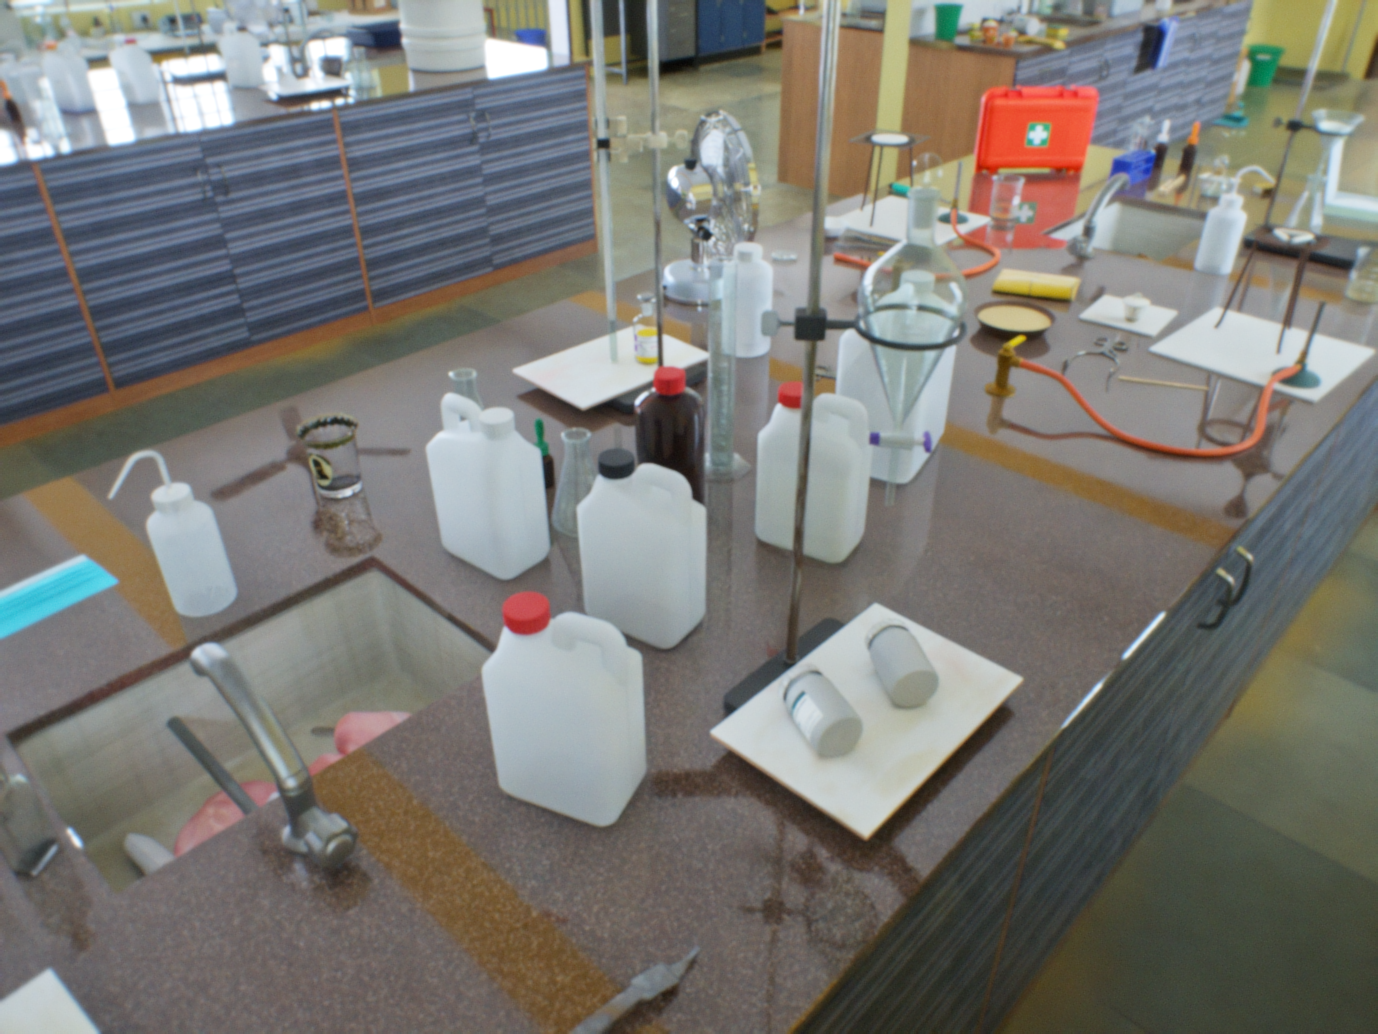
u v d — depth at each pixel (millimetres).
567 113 4703
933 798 1044
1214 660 1919
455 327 4363
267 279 3962
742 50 9785
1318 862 2058
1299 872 2038
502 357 1947
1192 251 2435
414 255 4396
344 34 6700
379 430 1706
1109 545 1418
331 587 1375
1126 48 5748
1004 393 1800
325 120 3895
